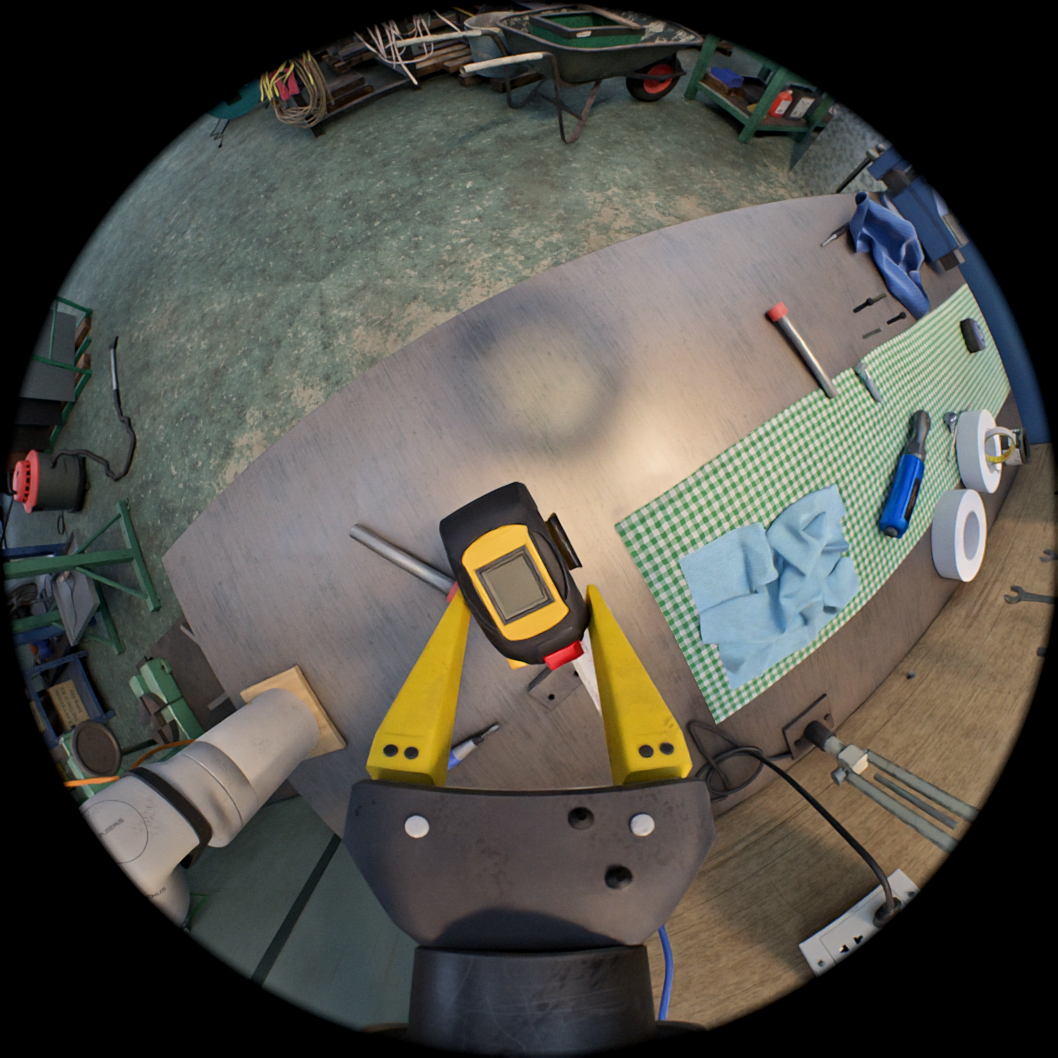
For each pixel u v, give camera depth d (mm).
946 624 361
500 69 988
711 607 380
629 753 96
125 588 1067
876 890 141
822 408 375
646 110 1144
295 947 374
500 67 973
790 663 390
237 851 856
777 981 129
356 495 378
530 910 53
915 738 272
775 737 395
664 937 224
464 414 375
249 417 1215
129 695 1271
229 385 1207
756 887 259
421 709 110
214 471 1223
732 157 1161
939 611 392
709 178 1172
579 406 376
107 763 276
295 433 375
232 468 1223
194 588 382
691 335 372
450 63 995
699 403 376
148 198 1107
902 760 264
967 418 345
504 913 53
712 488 379
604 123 1153
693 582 382
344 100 1080
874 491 381
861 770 278
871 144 588
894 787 210
